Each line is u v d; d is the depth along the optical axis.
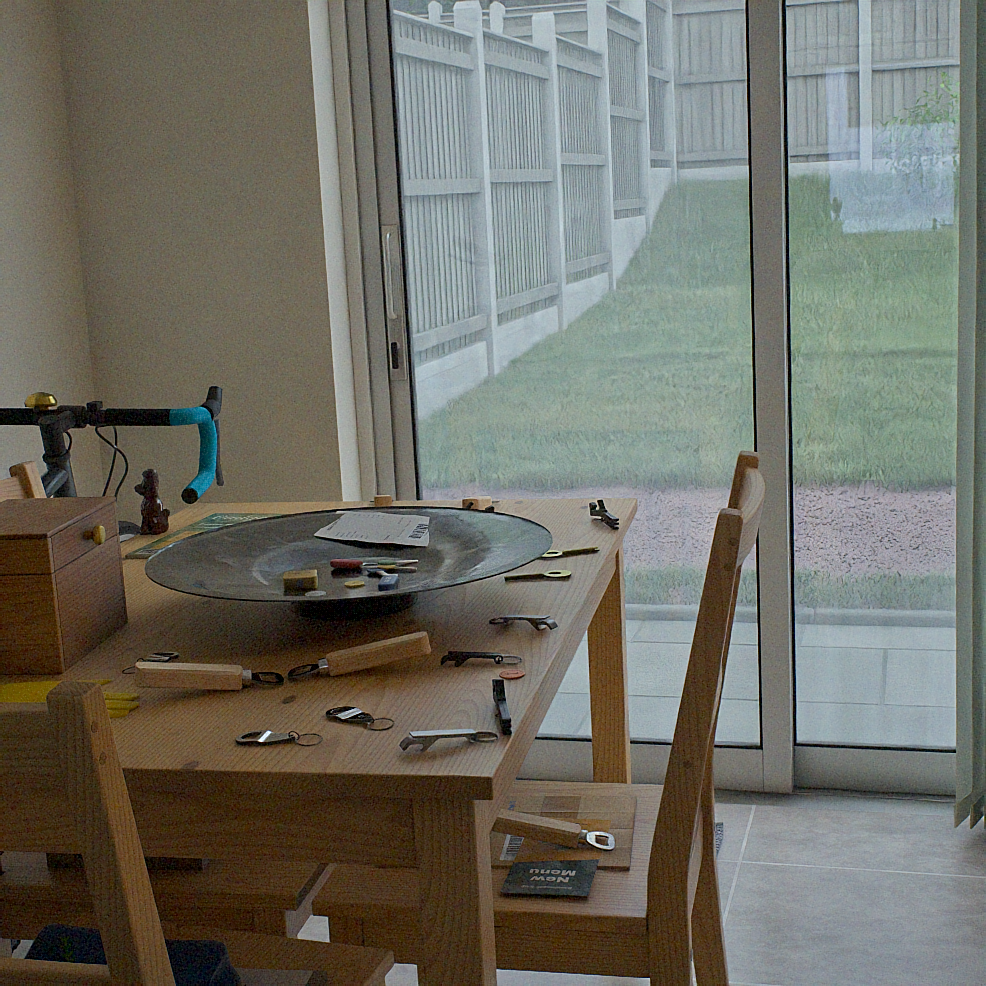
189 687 1.550
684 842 1.634
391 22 3.018
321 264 3.005
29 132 2.957
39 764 1.118
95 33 3.035
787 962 2.455
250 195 3.016
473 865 1.343
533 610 1.810
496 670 1.590
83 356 3.148
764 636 3.050
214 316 3.086
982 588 2.820
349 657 1.588
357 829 1.365
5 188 2.879
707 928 2.019
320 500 3.103
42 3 3.000
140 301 3.122
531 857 1.813
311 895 1.879
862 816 2.998
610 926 1.670
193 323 3.101
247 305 3.063
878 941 2.507
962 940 2.496
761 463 2.985
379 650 1.588
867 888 2.695
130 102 3.044
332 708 1.497
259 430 3.109
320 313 3.025
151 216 3.079
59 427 2.487
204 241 3.060
